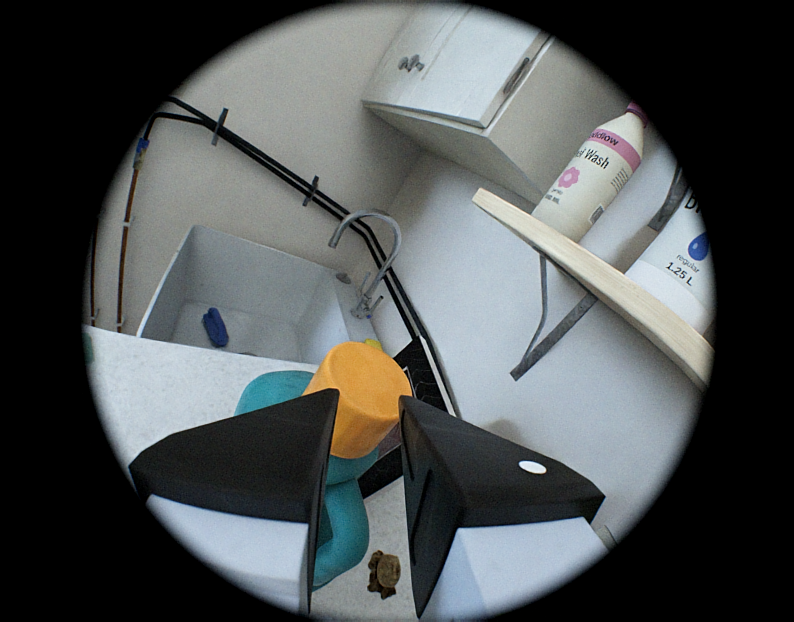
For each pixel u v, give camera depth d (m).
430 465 0.052
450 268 0.762
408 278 0.910
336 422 0.139
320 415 0.064
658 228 0.387
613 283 0.213
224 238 0.917
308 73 0.744
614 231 0.448
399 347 0.865
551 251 0.264
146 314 0.511
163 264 0.938
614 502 0.356
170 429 0.308
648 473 0.331
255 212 0.955
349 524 0.152
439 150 0.783
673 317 0.173
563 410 0.457
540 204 0.342
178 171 0.780
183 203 0.844
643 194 0.415
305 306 1.195
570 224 0.317
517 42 0.313
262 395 0.194
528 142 0.379
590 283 0.230
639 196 0.421
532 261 0.570
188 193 0.832
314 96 0.792
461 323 0.687
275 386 0.199
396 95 0.589
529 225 0.289
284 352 1.073
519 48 0.308
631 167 0.282
